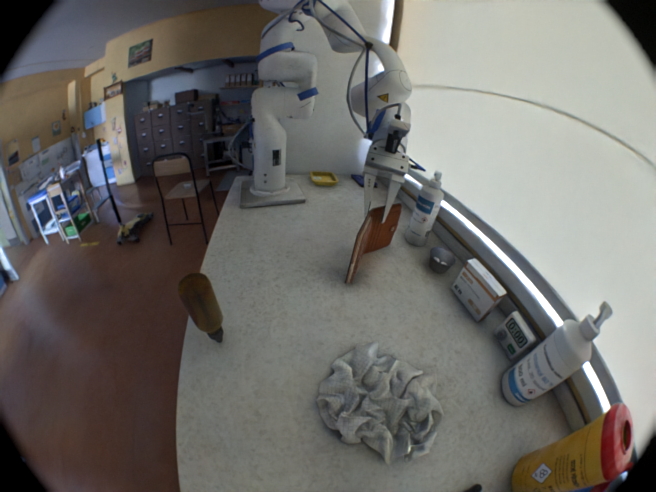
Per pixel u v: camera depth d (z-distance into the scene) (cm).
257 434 17.5
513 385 19.9
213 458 13.8
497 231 36.3
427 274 42.8
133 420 54.7
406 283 40.1
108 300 105.4
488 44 23.8
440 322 33.0
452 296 38.2
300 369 25.1
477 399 21.5
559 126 17.7
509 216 32.9
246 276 37.0
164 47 164.2
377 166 38.9
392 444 16.8
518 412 18.2
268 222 51.9
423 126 54.7
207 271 36.4
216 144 348.8
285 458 15.7
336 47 31.8
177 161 126.5
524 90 21.7
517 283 29.9
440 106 45.8
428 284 40.4
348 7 25.6
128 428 49.7
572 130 15.4
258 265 39.6
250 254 41.8
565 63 10.3
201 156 333.2
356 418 18.1
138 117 240.4
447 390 23.2
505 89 25.8
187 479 10.4
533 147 24.4
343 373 23.4
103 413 47.4
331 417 20.4
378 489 13.1
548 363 15.2
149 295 120.5
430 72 45.2
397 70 28.9
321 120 75.1
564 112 15.6
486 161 36.4
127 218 193.8
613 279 11.7
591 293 15.7
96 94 188.1
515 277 30.6
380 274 41.4
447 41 34.3
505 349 27.5
